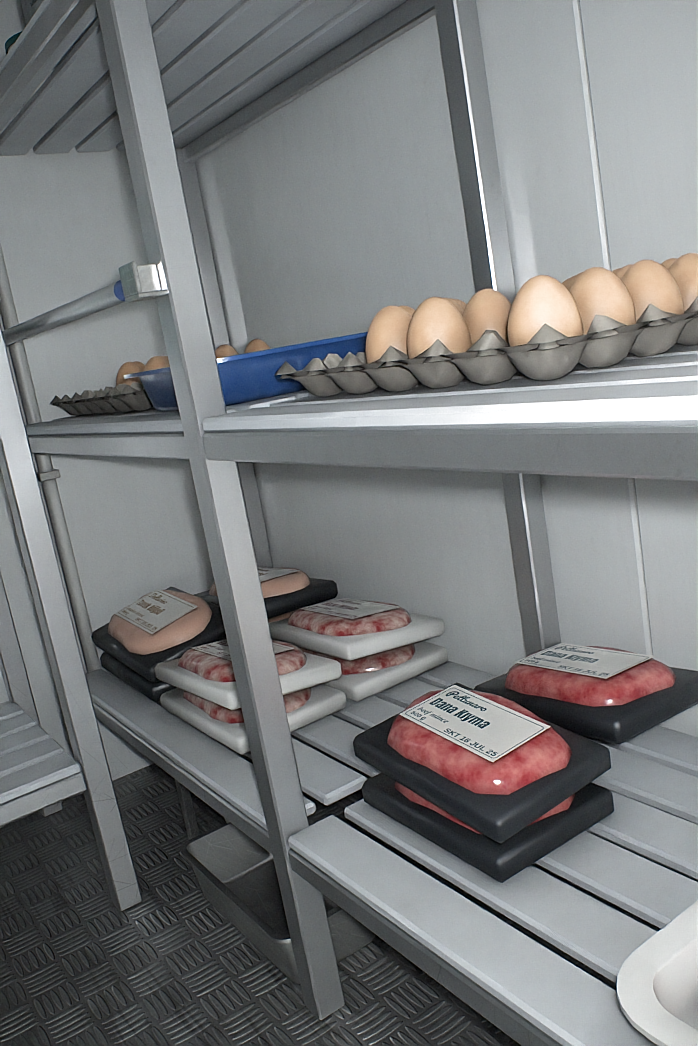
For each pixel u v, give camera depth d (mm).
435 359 562
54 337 1326
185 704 1095
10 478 961
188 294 712
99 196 1348
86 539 1376
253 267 1327
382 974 892
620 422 382
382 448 525
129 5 667
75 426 1002
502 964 596
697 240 735
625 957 582
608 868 677
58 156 1309
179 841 1210
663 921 613
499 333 605
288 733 795
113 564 1404
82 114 1100
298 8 882
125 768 1439
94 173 1341
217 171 1341
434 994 852
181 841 1209
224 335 1435
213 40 923
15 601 1323
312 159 1140
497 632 1078
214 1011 880
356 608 1165
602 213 808
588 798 732
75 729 1020
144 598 1324
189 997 905
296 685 1010
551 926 625
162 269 702
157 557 1444
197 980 929
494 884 682
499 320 604
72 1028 888
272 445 633
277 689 785
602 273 530
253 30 915
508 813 672
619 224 793
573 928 619
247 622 764
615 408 381
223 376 826
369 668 1097
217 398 733
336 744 966
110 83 1002
